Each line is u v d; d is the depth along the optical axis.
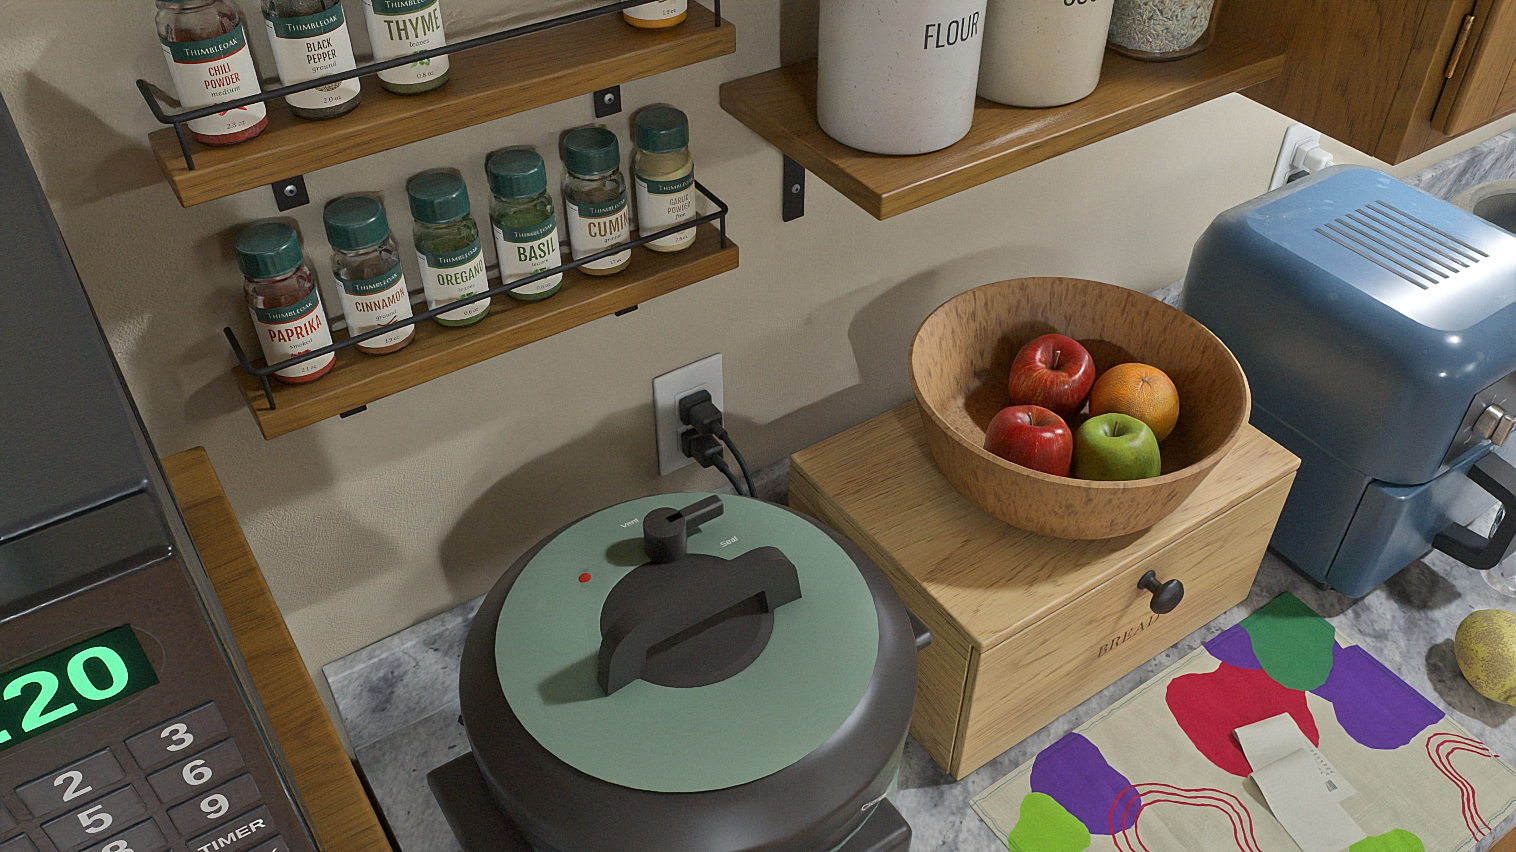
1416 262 1.099
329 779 0.611
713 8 0.877
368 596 1.009
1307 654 1.148
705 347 1.068
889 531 1.012
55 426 0.390
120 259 0.738
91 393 0.402
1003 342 1.121
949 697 0.997
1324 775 1.048
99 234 0.723
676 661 0.779
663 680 0.768
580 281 0.893
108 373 0.414
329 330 0.848
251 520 0.901
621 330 1.002
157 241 0.745
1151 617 1.082
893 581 1.005
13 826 0.372
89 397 0.401
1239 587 1.169
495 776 0.754
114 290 0.747
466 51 0.784
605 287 0.887
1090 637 1.030
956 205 1.150
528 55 0.779
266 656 0.670
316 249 0.808
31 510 0.360
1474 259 1.102
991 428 0.999
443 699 1.103
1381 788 1.038
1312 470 1.143
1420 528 1.148
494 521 1.043
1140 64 0.940
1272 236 1.133
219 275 0.780
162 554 0.351
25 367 0.413
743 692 0.762
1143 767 1.056
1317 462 1.134
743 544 0.859
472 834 0.786
